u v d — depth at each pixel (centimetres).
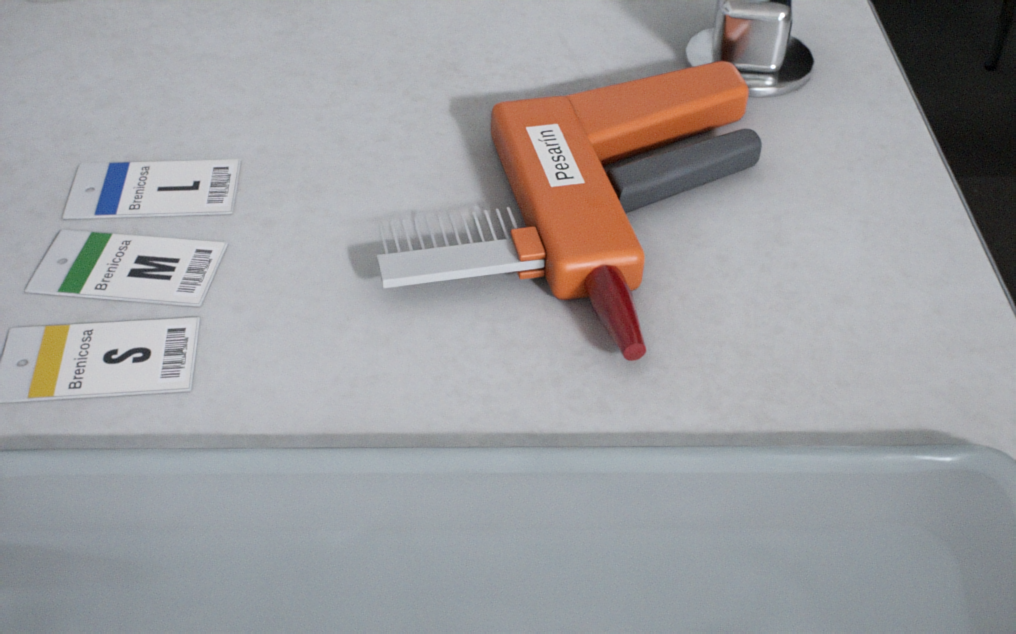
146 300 55.1
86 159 63.1
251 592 43.8
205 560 44.8
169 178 61.8
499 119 62.2
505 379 51.8
